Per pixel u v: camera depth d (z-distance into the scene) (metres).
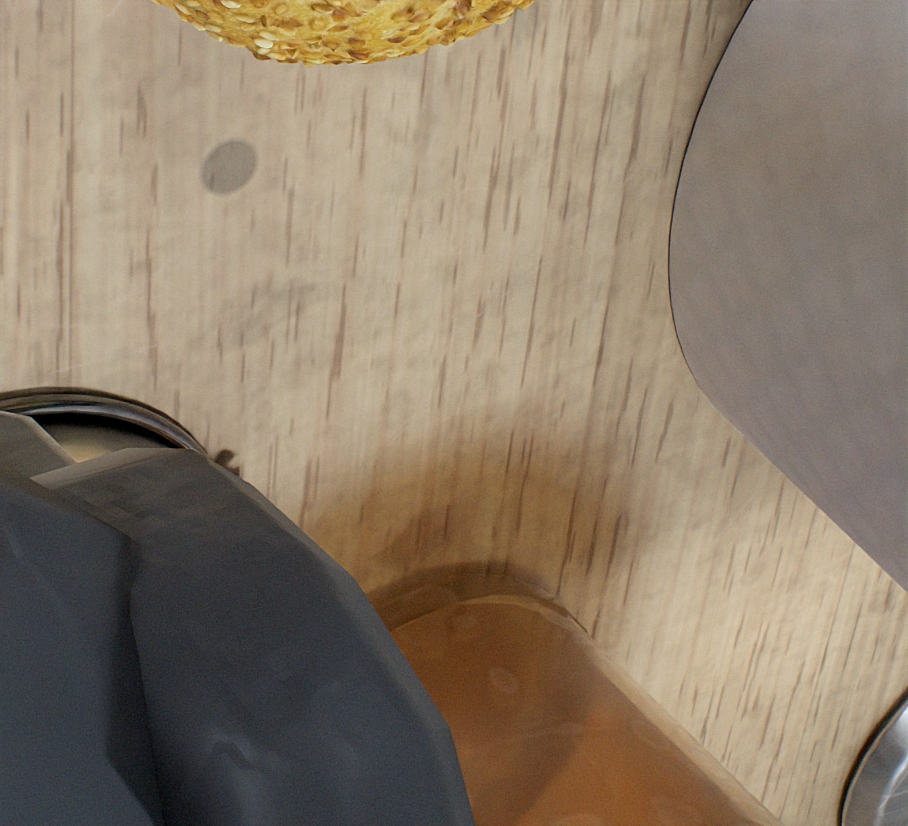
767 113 0.287
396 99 0.271
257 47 0.228
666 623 0.359
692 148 0.300
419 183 0.281
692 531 0.349
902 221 0.269
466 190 0.285
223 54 0.255
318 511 0.304
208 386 0.282
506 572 0.332
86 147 0.253
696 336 0.314
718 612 0.364
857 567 0.377
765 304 0.293
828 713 0.398
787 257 0.286
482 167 0.285
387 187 0.279
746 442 0.343
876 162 0.273
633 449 0.330
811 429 0.294
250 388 0.286
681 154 0.301
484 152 0.283
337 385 0.293
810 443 0.296
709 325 0.308
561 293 0.304
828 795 0.414
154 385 0.278
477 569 0.328
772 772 0.400
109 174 0.257
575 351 0.312
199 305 0.274
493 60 0.276
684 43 0.290
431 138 0.278
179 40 0.251
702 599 0.360
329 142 0.270
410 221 0.284
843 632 0.386
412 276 0.289
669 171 0.302
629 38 0.285
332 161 0.272
